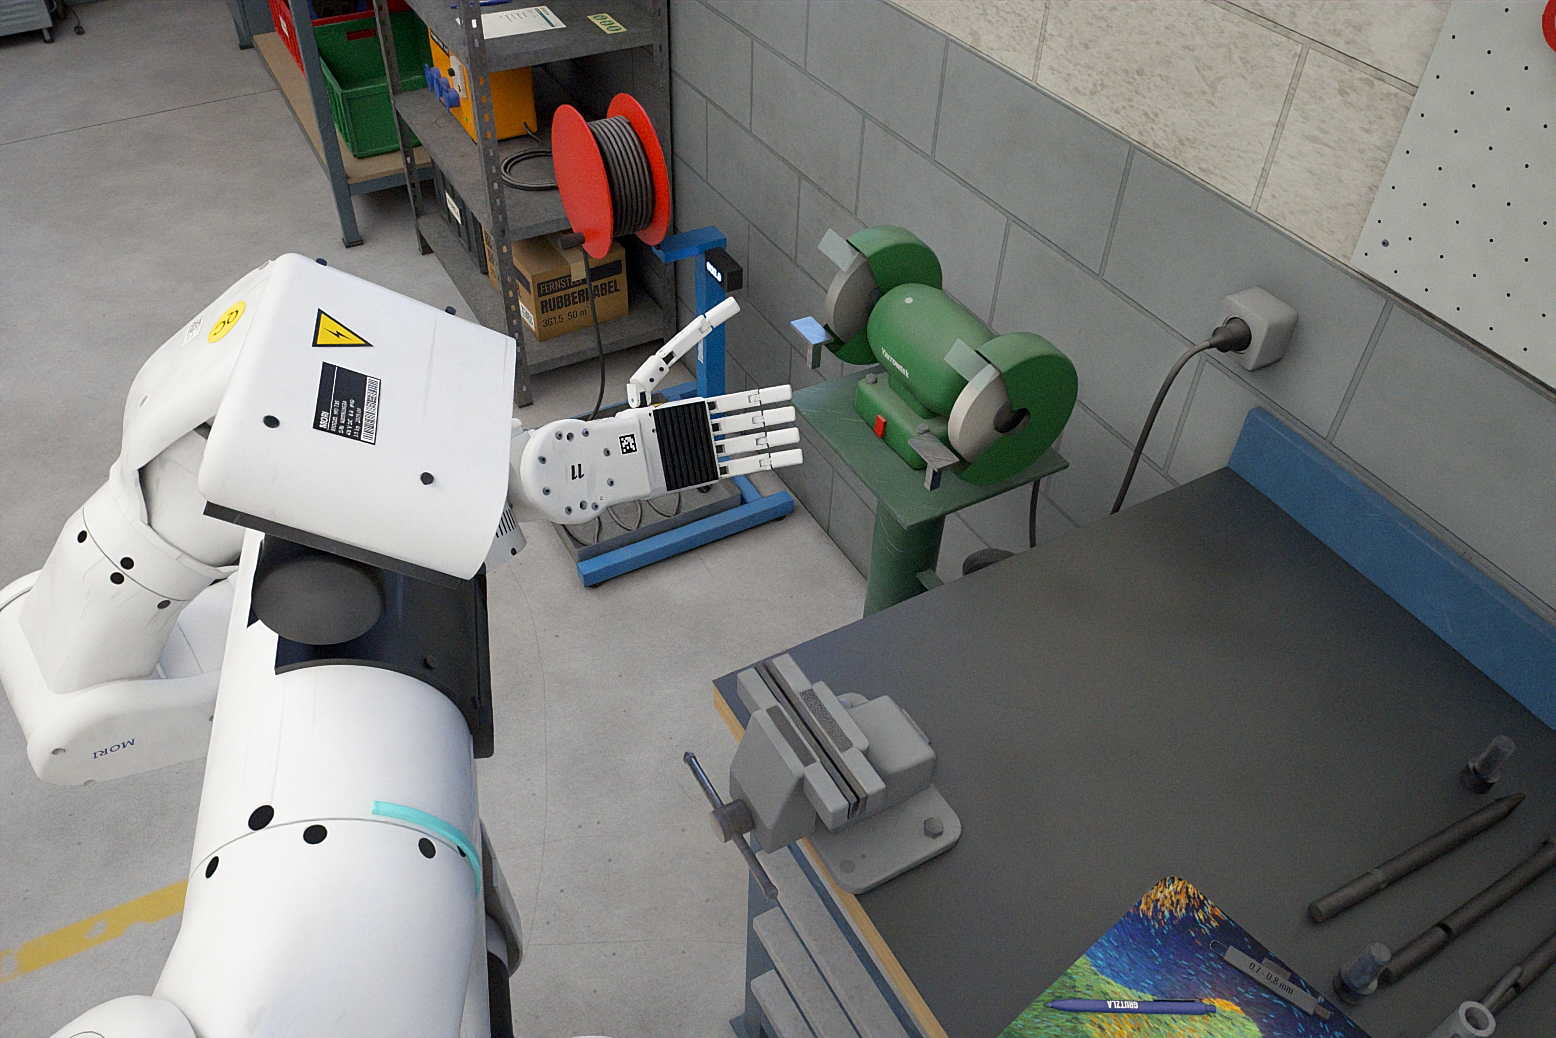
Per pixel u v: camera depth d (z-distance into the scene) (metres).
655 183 2.110
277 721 0.411
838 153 2.049
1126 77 1.396
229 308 0.632
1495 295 1.048
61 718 0.669
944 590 1.257
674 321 3.005
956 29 1.650
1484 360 1.101
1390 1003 0.921
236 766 0.403
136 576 0.652
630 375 3.044
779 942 1.333
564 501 0.880
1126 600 1.254
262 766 0.398
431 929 0.387
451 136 2.956
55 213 3.624
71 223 3.577
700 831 2.044
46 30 4.689
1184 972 0.937
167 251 3.458
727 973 1.851
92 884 1.918
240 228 3.569
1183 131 1.345
